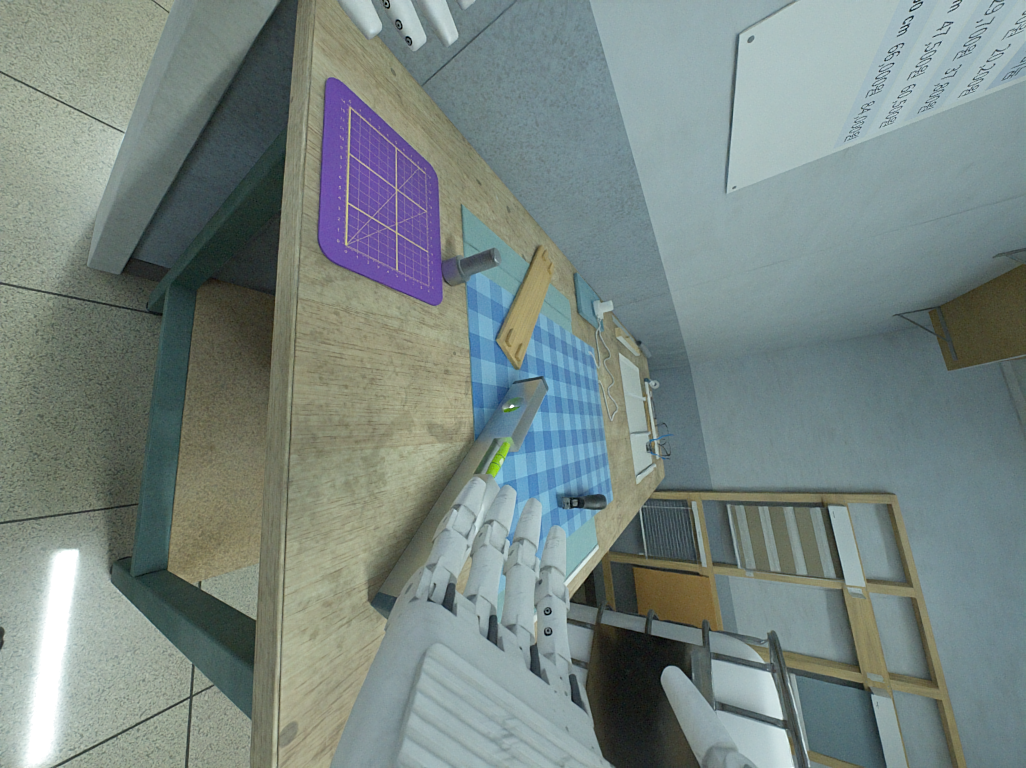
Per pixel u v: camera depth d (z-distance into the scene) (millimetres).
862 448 1840
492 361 414
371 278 271
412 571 235
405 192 323
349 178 267
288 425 202
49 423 592
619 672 1200
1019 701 1454
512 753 70
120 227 559
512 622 121
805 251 857
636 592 2294
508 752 69
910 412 1754
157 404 572
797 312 1361
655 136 483
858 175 593
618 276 919
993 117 487
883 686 1638
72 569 587
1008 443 1562
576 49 365
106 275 682
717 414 2244
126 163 448
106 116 717
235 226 478
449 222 385
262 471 692
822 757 1723
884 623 1714
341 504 222
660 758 980
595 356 859
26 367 579
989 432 1598
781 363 2086
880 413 1817
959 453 1644
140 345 710
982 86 432
